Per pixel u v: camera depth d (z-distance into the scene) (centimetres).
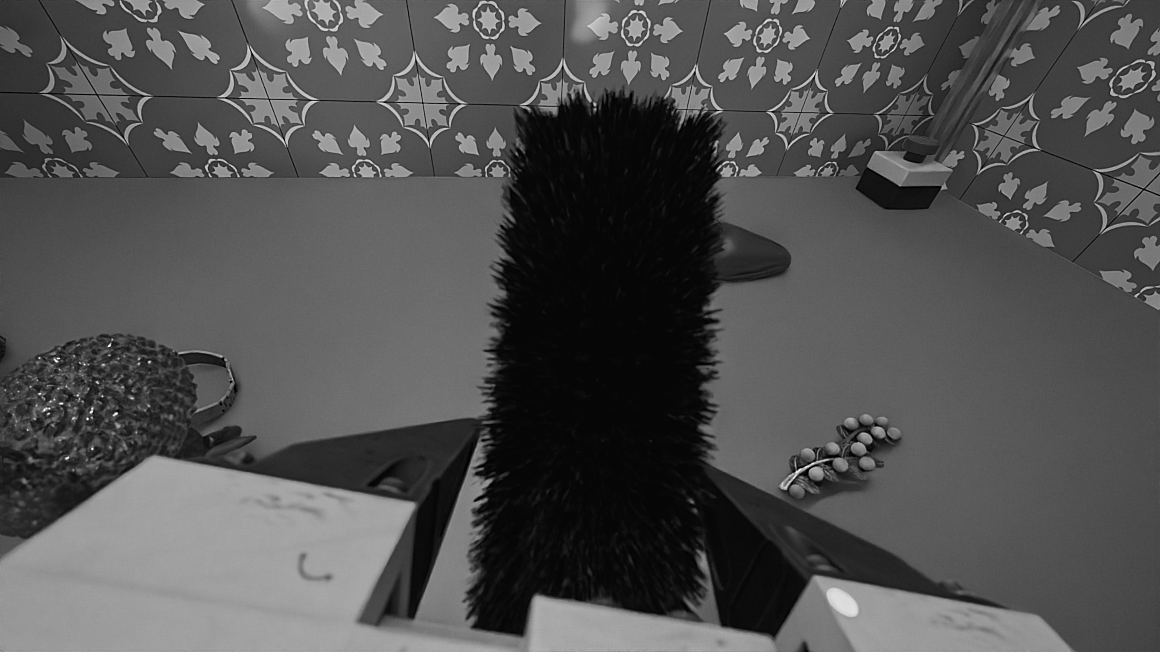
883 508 25.8
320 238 43.9
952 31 54.9
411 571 7.8
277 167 53.0
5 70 43.0
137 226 43.3
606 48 50.0
